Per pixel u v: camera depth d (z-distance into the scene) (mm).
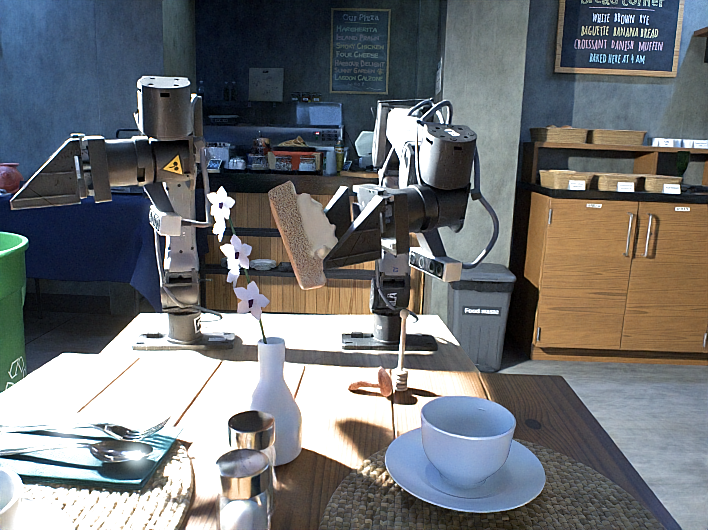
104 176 631
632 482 544
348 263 637
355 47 5566
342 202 708
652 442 2101
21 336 1586
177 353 1030
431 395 733
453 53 2752
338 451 591
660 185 2688
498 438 481
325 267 624
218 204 491
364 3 5488
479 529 464
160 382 748
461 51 2748
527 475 517
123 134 3262
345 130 5749
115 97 3221
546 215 2729
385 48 5554
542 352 2924
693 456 2003
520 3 2688
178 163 685
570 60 3129
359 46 5562
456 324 2704
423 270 738
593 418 678
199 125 976
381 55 5570
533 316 2884
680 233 2676
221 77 5701
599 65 3126
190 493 504
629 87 3162
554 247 2721
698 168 3233
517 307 3218
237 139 5476
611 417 2301
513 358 2946
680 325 2769
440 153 654
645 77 3146
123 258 2597
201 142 686
